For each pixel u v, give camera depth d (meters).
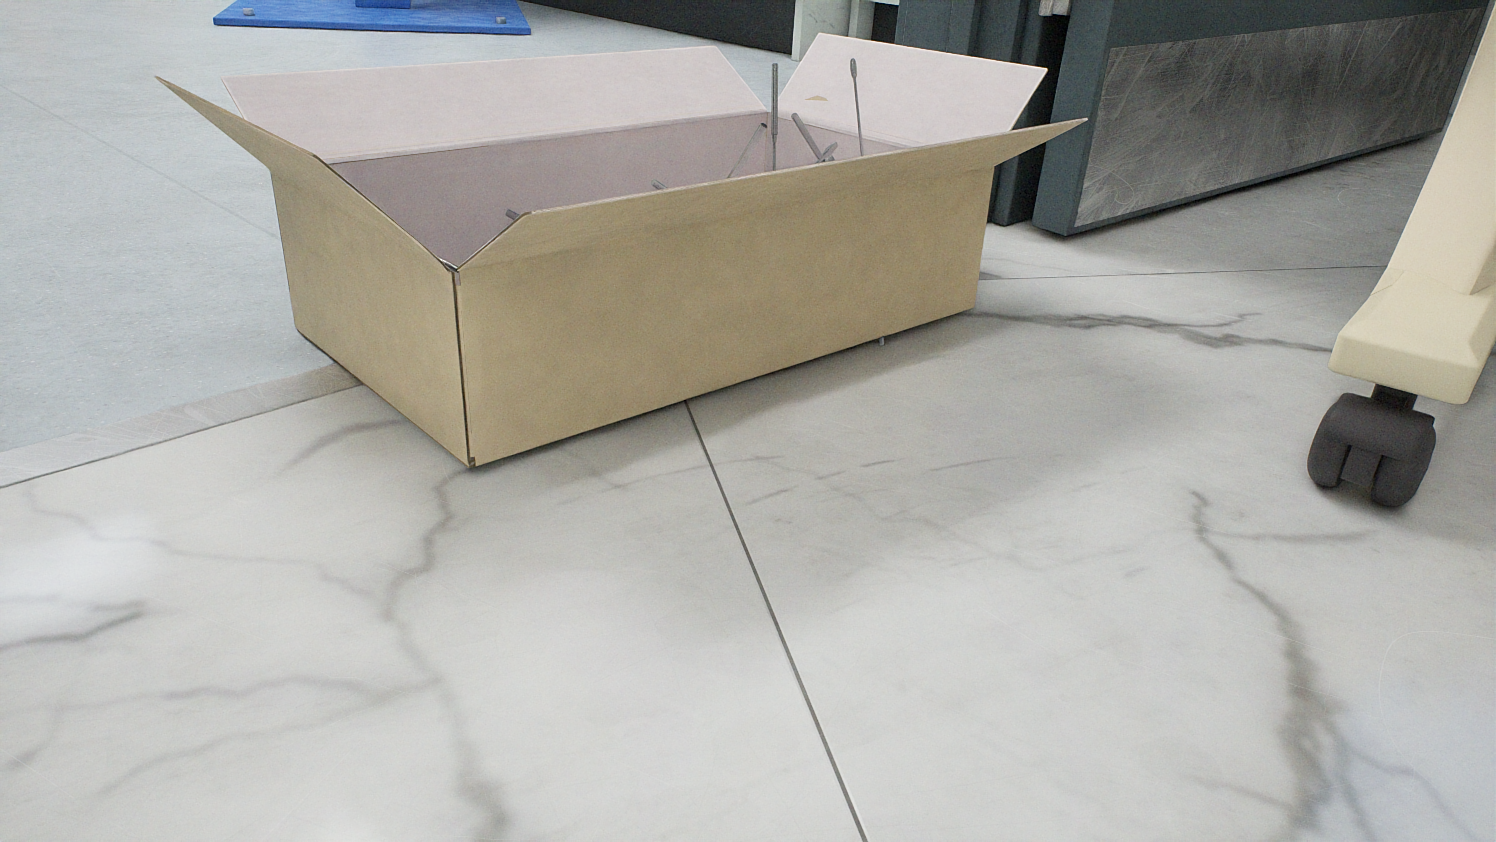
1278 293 0.881
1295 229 1.056
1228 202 1.139
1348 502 0.577
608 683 0.418
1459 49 1.424
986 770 0.387
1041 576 0.499
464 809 0.359
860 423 0.630
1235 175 1.140
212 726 0.388
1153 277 0.902
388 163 0.709
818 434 0.615
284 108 0.696
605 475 0.560
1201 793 0.384
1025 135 0.662
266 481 0.538
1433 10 1.320
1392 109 1.354
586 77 0.839
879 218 0.688
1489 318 0.577
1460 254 0.612
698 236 0.593
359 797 0.362
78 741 0.379
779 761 0.386
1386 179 1.268
